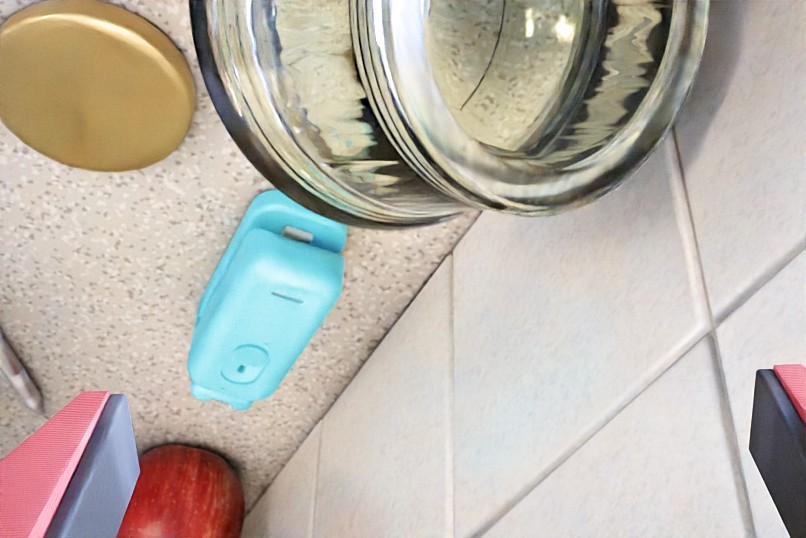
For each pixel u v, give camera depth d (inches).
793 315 10.61
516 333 16.18
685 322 12.25
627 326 13.37
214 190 18.98
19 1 16.20
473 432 16.47
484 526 15.30
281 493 24.77
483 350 17.08
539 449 14.42
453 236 19.68
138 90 16.77
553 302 15.39
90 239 19.97
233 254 19.47
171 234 19.82
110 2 16.17
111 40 16.06
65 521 4.16
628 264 13.81
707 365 11.63
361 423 21.26
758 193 11.78
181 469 24.01
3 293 21.16
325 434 23.16
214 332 19.09
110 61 16.37
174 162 18.51
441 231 19.59
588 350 14.06
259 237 18.14
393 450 19.23
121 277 20.73
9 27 16.04
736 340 11.30
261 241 18.06
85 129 17.38
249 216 18.83
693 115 13.52
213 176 18.73
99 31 15.95
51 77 16.63
